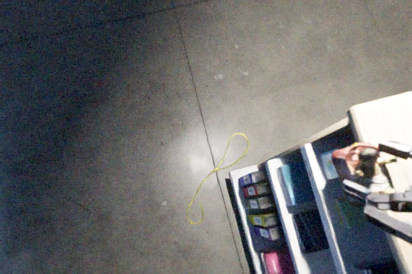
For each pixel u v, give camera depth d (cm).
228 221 157.2
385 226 37.6
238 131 162.7
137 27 168.9
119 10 169.9
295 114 163.9
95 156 160.6
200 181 159.5
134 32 168.6
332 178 90.5
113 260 154.6
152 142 161.7
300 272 112.7
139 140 161.8
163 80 165.6
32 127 162.1
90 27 168.7
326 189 90.1
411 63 167.4
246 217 145.6
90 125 162.5
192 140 162.0
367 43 168.6
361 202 41.4
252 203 132.9
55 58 166.5
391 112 66.0
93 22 169.0
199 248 155.6
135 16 169.6
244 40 168.5
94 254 154.9
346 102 164.9
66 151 160.8
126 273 153.9
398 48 168.3
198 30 169.0
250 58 167.3
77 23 168.9
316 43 168.5
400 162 64.8
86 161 160.3
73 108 163.4
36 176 159.2
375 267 81.9
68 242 155.5
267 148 161.7
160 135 162.1
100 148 161.1
